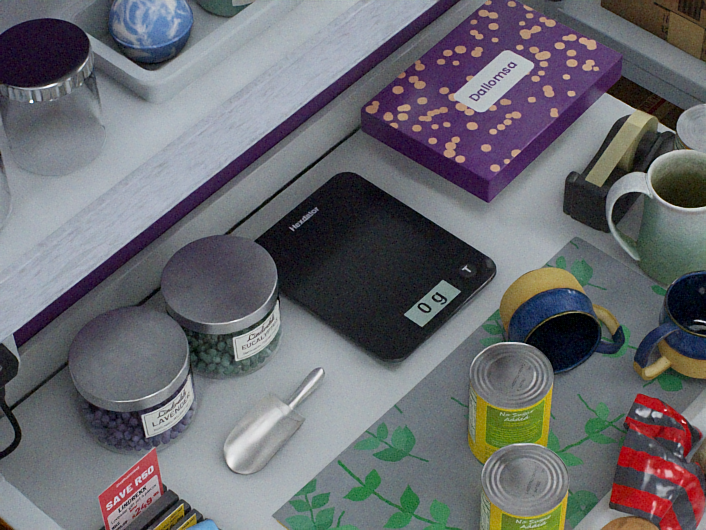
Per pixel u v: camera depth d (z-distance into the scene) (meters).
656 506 1.507
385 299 1.730
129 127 1.257
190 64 1.251
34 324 1.661
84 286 1.693
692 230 1.682
